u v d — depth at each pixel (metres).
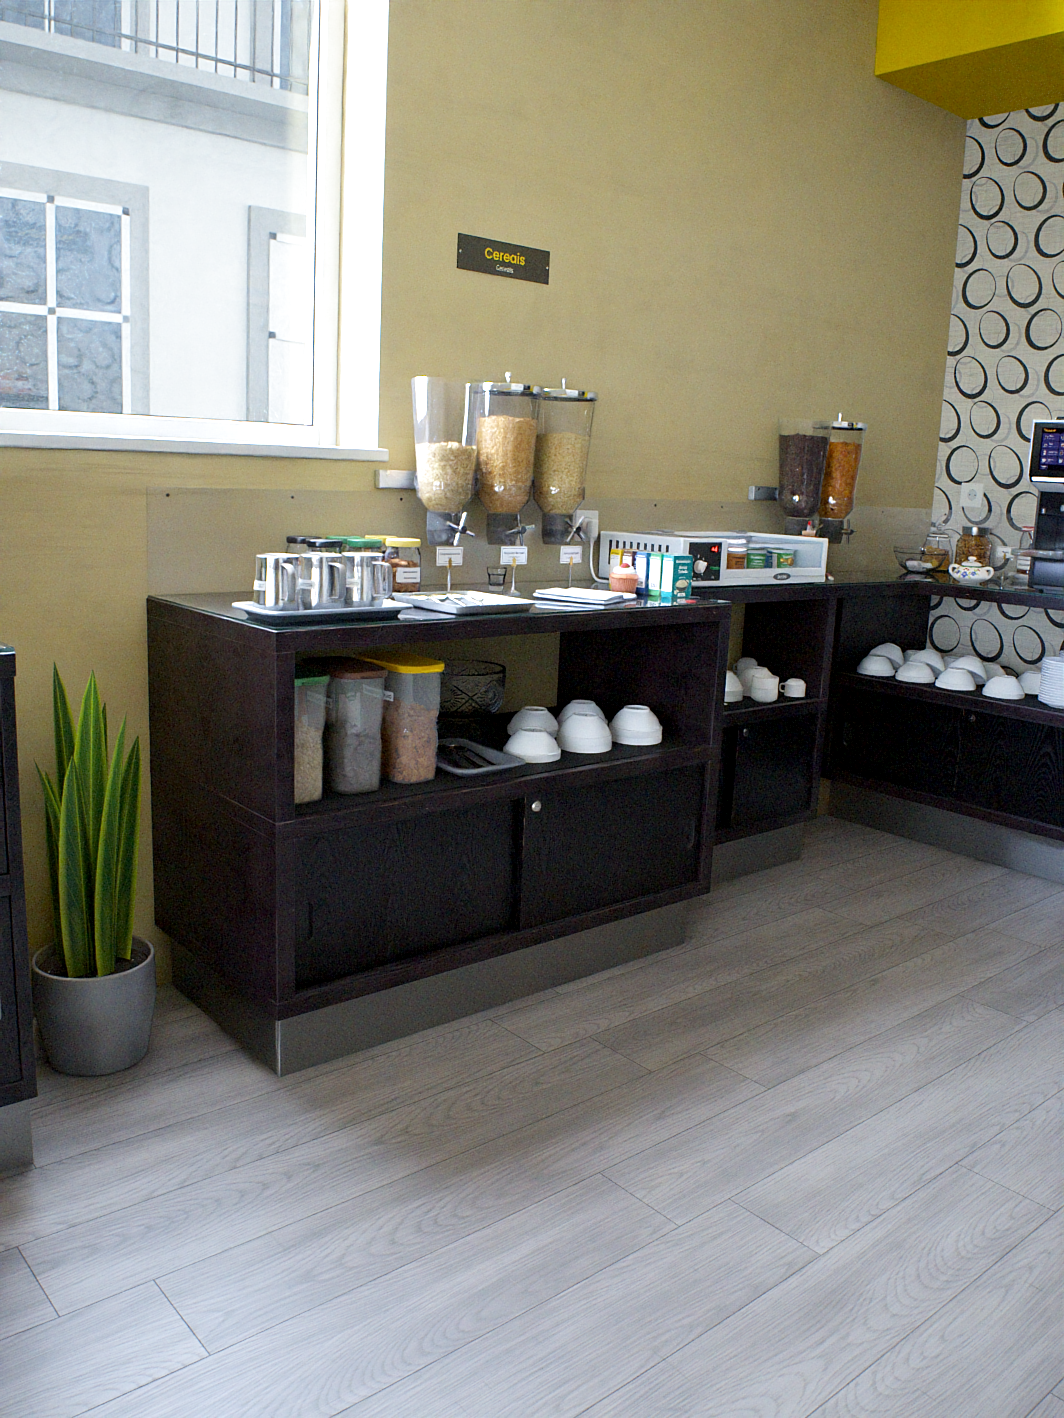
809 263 3.680
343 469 2.717
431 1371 1.519
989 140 4.068
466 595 2.600
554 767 2.583
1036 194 3.961
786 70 3.456
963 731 3.764
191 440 2.452
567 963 2.737
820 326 3.770
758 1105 2.232
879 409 4.064
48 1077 2.210
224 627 2.182
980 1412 1.473
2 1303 1.595
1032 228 3.986
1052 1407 1.481
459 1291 1.679
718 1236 1.829
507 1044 2.438
